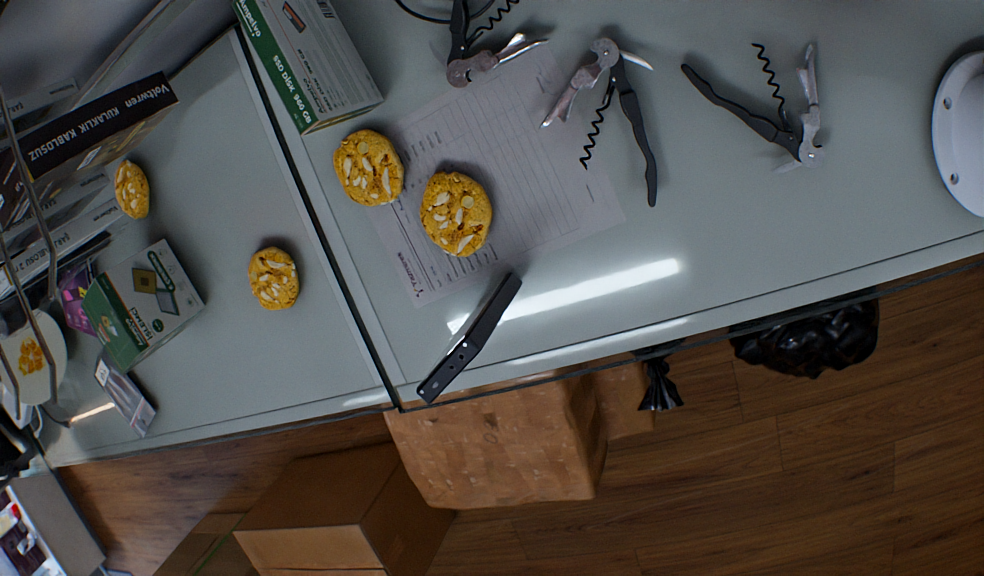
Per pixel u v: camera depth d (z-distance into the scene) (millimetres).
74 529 3282
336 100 412
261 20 370
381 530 1667
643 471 1701
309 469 2068
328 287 582
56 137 295
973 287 1120
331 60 423
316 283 585
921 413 1303
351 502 1722
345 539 1638
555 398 1242
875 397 1347
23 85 387
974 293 1124
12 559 2916
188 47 583
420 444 1423
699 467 1630
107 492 3072
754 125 371
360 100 440
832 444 1447
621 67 391
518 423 1298
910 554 1468
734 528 1670
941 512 1373
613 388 1453
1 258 358
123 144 380
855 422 1396
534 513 1909
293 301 583
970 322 1154
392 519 1723
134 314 557
